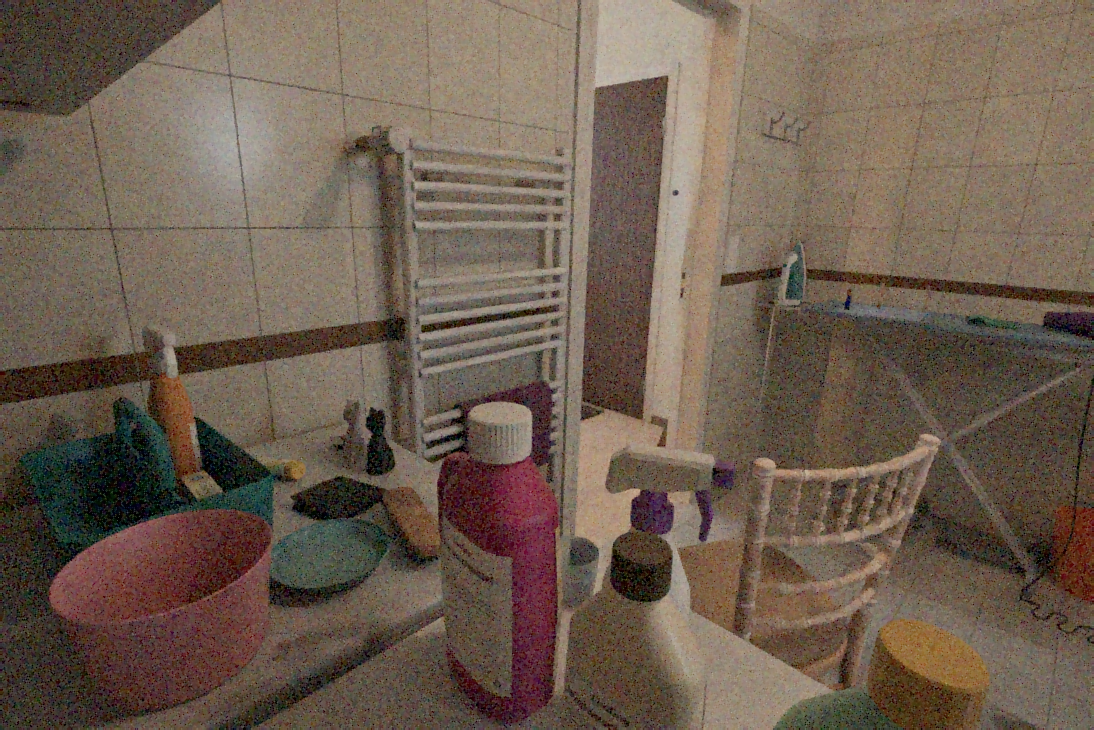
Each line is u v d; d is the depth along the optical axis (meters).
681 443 2.511
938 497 2.479
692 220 2.263
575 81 1.505
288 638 0.584
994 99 2.109
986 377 2.280
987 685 0.207
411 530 0.721
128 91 0.843
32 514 0.803
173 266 0.931
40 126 0.783
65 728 0.479
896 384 2.515
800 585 0.982
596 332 3.686
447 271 1.329
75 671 0.537
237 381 1.042
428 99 1.200
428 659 0.561
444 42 1.199
